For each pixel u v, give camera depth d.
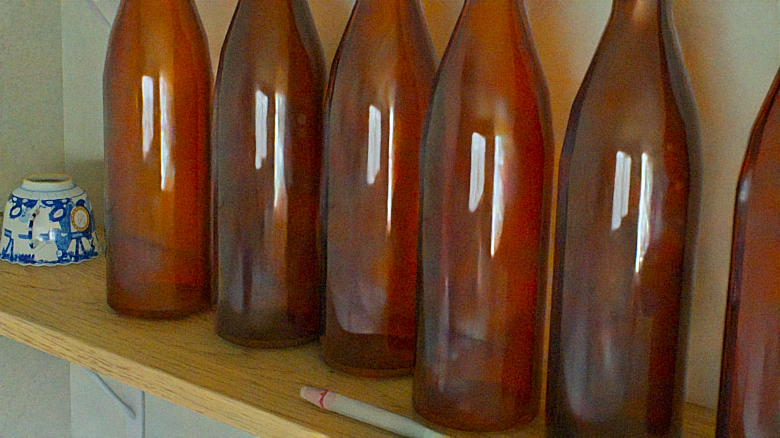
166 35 1.213
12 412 1.340
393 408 0.914
